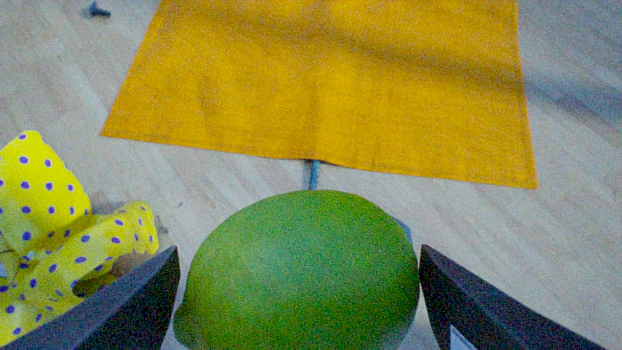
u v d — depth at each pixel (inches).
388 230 4.50
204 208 13.55
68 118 15.19
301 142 14.49
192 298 4.35
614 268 12.72
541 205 13.70
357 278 4.00
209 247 4.39
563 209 13.64
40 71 16.24
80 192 12.51
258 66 16.39
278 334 3.82
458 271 4.18
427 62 16.57
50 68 16.31
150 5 18.06
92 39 17.07
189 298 4.39
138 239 11.56
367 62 16.54
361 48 16.87
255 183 14.00
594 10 18.14
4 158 10.65
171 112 15.29
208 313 4.12
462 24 17.51
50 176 11.66
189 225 13.26
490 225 13.35
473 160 14.43
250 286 3.94
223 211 13.50
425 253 4.71
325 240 4.10
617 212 13.60
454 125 15.13
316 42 16.69
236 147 14.60
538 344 3.04
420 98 15.70
